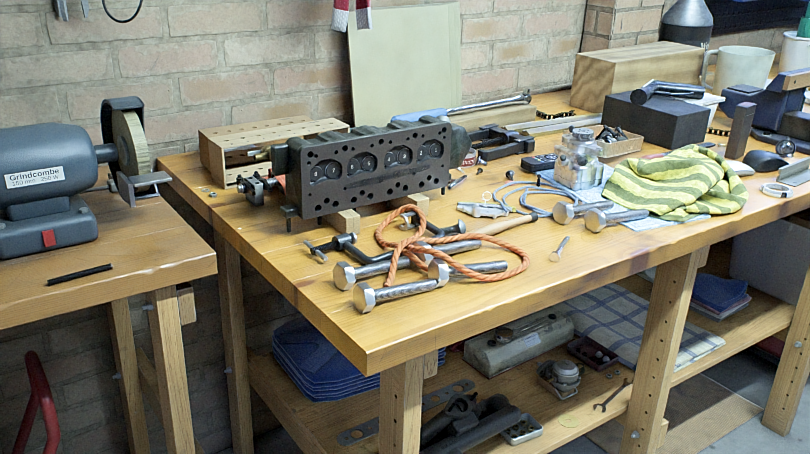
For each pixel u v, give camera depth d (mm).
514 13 2011
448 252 1156
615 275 1183
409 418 1101
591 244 1227
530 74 2132
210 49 1553
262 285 1858
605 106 1840
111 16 1361
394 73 1773
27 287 1045
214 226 1332
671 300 1475
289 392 1657
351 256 1161
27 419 1425
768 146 1754
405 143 1263
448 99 1887
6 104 1370
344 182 1218
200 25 1522
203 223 1697
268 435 2045
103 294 1077
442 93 1871
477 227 1278
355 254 1143
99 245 1172
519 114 1862
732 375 2371
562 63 2194
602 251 1203
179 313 1193
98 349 1663
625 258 1184
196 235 1216
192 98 1570
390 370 1095
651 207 1327
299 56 1679
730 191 1407
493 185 1468
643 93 1742
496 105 1845
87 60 1422
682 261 1432
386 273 1112
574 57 2216
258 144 1665
